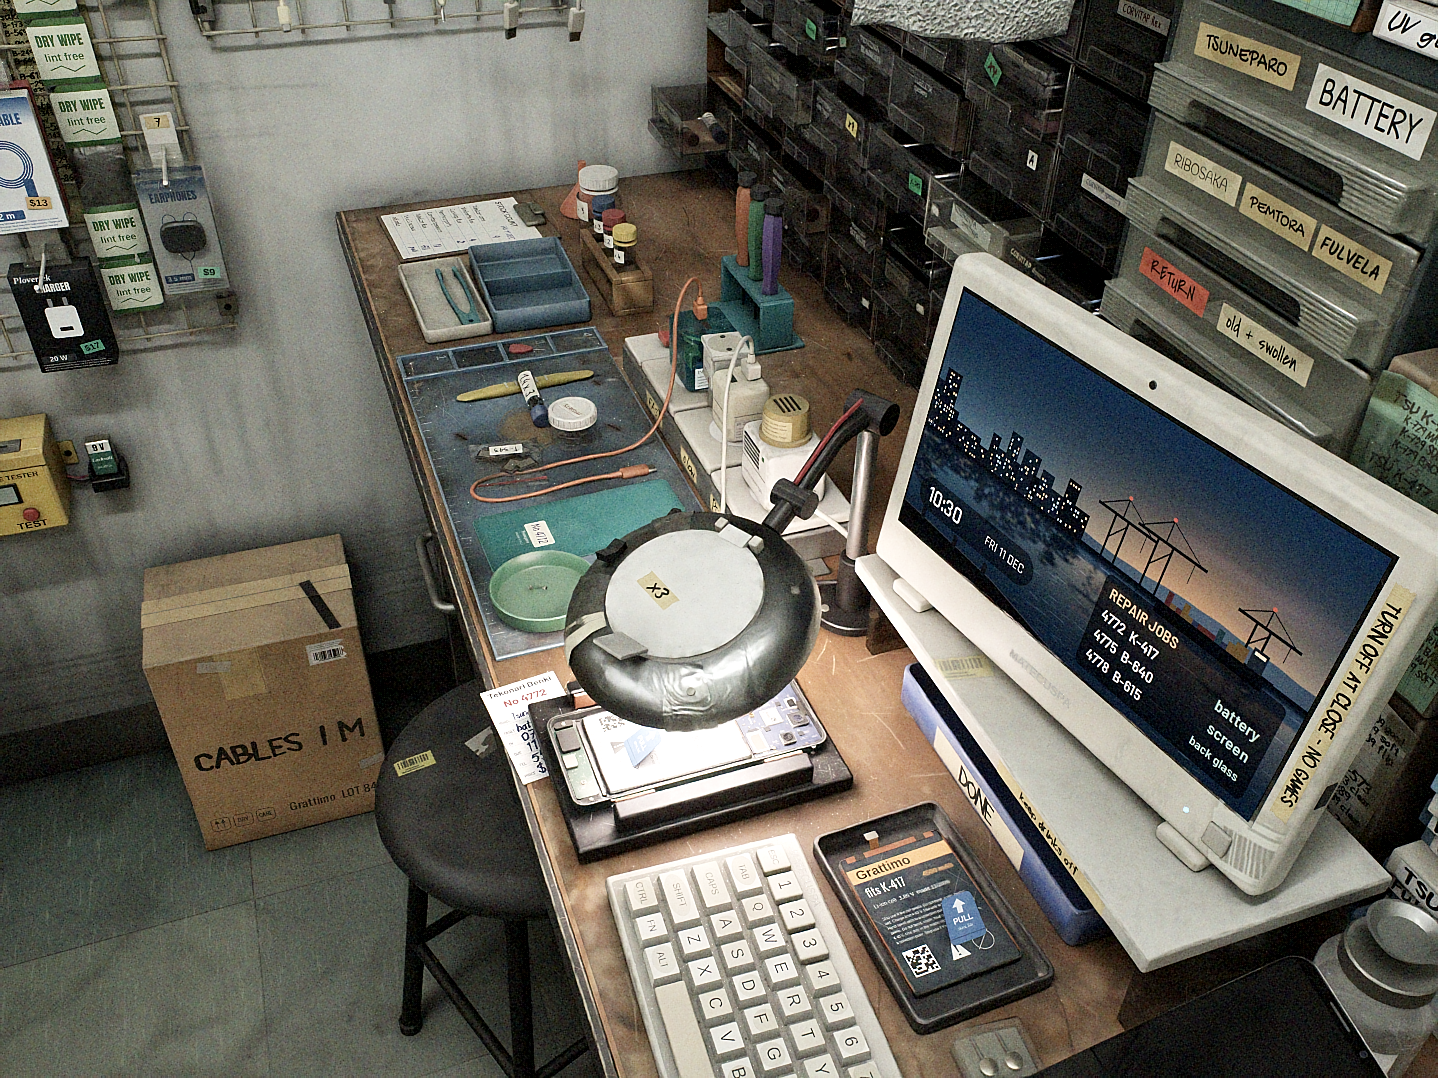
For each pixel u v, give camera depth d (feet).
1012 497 2.249
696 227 4.591
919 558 2.503
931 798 2.486
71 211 4.390
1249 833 1.941
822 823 2.432
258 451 5.165
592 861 2.352
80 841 5.459
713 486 3.156
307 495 5.363
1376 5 1.845
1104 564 2.092
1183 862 2.060
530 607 2.860
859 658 2.800
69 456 4.890
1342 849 2.088
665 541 2.402
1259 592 1.850
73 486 4.981
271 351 4.935
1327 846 2.092
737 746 2.493
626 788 2.407
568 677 2.736
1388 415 1.931
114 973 4.962
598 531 3.126
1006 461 2.247
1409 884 2.088
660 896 2.250
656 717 2.232
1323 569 1.757
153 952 5.037
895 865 2.324
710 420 3.338
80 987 4.914
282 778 5.313
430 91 4.571
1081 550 2.130
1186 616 1.968
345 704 5.196
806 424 2.937
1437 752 2.068
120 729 5.729
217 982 4.935
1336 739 1.793
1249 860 1.949
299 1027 4.791
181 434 5.008
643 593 2.324
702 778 2.440
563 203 4.662
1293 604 1.806
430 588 3.297
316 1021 4.811
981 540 2.336
